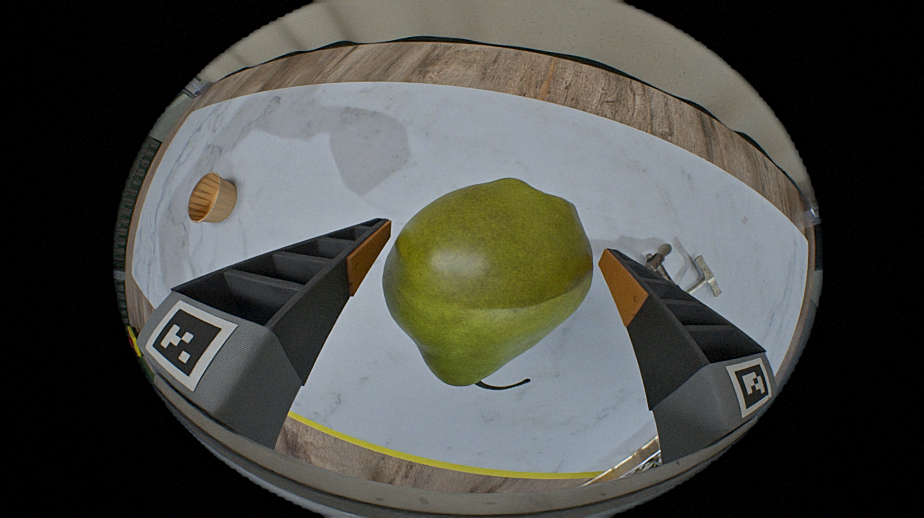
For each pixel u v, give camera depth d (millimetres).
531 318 83
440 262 77
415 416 244
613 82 264
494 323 81
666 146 253
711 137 252
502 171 258
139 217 300
